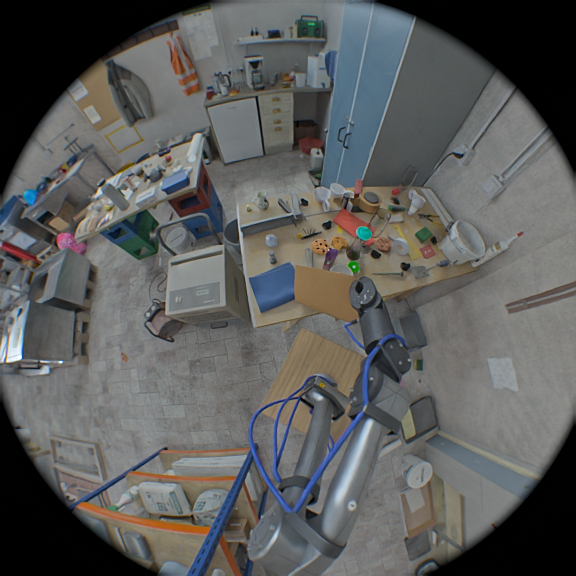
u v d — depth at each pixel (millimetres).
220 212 1707
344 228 735
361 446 156
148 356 1341
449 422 987
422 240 713
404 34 222
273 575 675
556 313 337
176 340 1390
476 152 504
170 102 1333
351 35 374
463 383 879
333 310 572
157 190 942
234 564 303
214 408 1228
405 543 731
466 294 821
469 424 793
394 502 922
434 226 767
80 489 775
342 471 139
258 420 1206
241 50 1024
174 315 887
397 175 845
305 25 792
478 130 439
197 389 1271
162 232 1748
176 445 1110
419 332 1314
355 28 334
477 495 490
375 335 299
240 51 1032
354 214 775
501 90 257
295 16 756
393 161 747
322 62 1028
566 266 283
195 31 715
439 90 368
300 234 716
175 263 984
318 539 88
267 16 731
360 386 223
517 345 519
